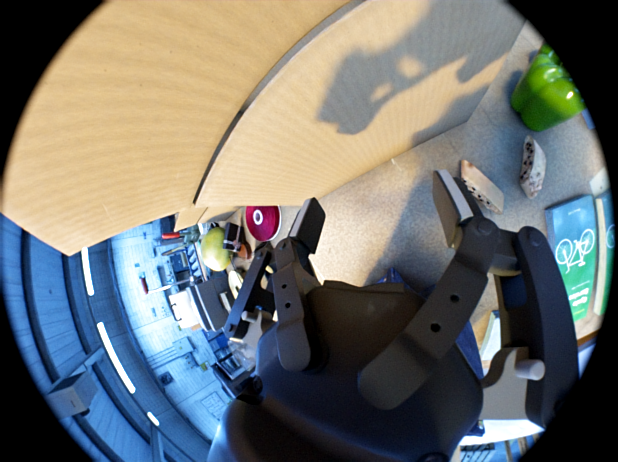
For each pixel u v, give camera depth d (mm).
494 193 99
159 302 3054
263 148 94
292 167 134
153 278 3133
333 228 274
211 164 152
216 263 432
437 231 173
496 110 77
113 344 1570
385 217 217
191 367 2897
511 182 92
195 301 469
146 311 2661
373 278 242
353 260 260
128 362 1673
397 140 138
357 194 238
